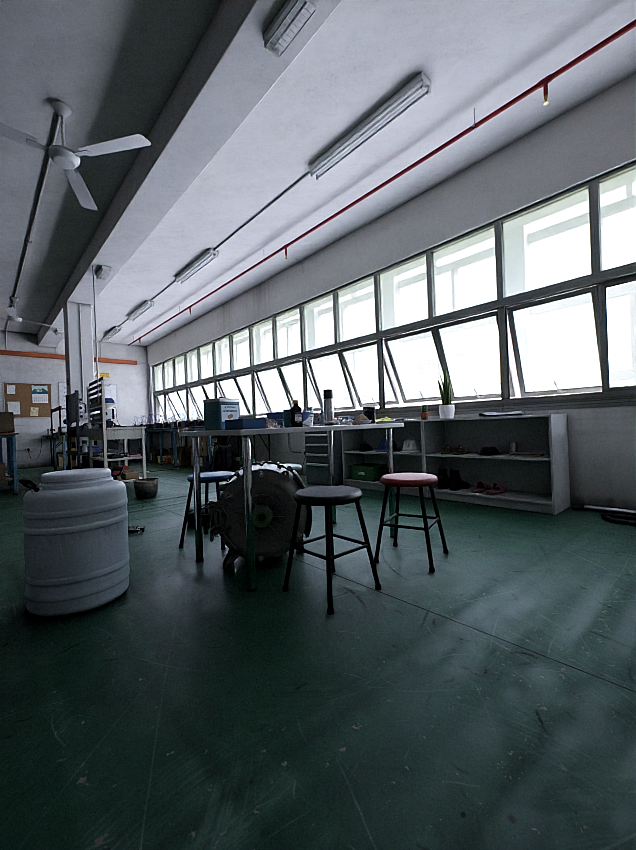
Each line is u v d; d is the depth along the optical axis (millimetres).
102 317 8013
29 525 1562
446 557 2059
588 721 931
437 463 3825
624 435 2866
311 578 1845
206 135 2813
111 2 2191
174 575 1955
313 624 1420
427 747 871
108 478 1746
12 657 1295
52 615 1546
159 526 2973
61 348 9478
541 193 3239
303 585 1768
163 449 9528
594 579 1722
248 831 708
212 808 753
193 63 2495
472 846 671
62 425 9446
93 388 5157
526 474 3343
